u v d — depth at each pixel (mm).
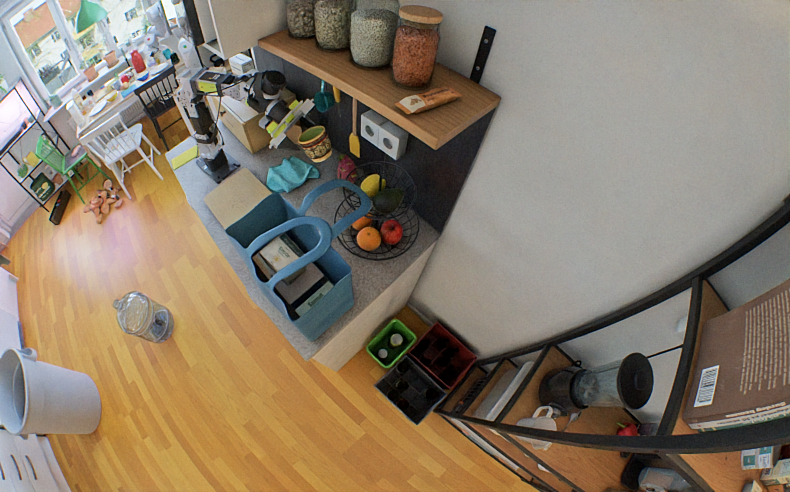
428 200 943
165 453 1110
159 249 1809
